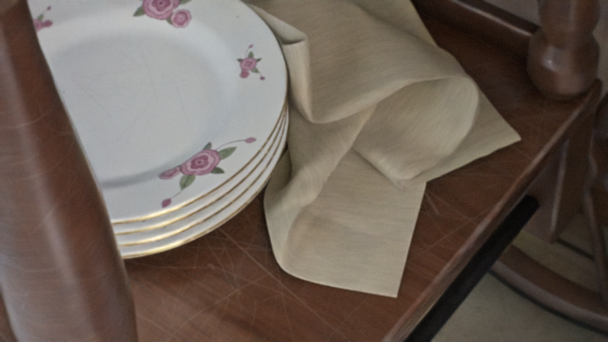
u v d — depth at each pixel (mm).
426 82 712
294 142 679
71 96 685
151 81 690
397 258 649
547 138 696
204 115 672
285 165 690
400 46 705
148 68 696
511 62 733
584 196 818
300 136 680
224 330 627
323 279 642
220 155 642
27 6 326
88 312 394
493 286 931
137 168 652
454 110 696
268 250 657
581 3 662
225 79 684
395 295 635
